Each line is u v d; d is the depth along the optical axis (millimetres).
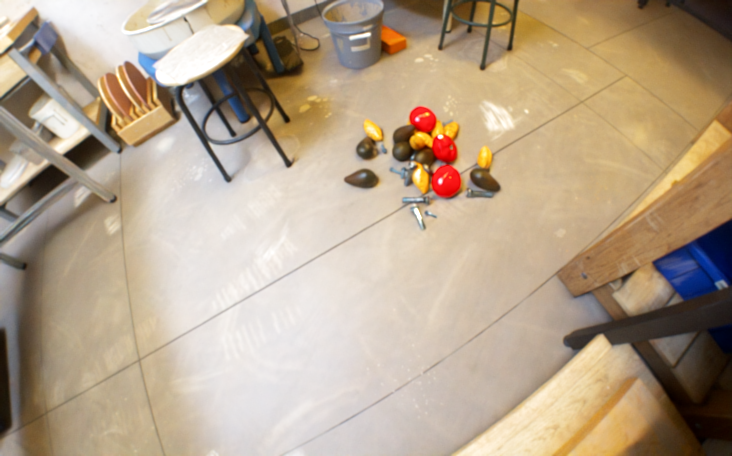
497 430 476
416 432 647
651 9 1540
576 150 995
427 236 898
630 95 1117
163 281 915
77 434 668
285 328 806
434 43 1399
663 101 1086
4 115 621
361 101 1226
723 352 480
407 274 847
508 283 800
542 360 690
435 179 919
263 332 806
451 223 910
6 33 622
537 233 861
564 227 859
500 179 968
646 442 376
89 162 1302
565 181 937
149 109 1209
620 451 380
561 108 1104
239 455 646
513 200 924
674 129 1002
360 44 1214
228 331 815
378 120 1158
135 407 715
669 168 915
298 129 1184
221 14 854
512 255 838
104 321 860
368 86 1272
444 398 679
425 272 844
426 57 1342
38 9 828
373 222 940
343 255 897
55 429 673
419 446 630
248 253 934
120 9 1067
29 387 745
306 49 1482
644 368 480
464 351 729
